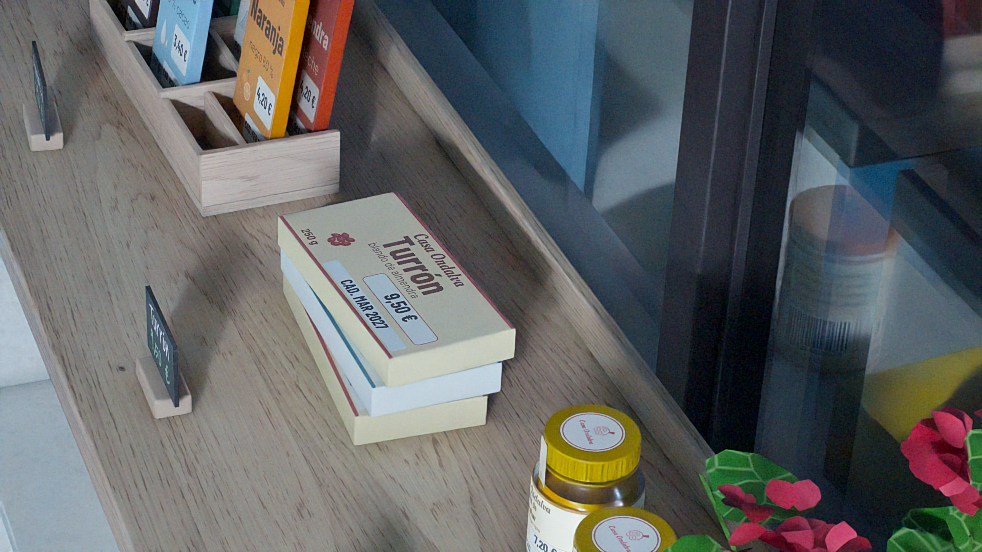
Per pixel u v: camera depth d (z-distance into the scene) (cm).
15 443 207.5
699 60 160.1
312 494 141.1
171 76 175.1
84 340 153.2
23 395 213.4
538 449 145.8
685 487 143.3
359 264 150.1
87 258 161.3
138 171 171.2
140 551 136.0
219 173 165.0
